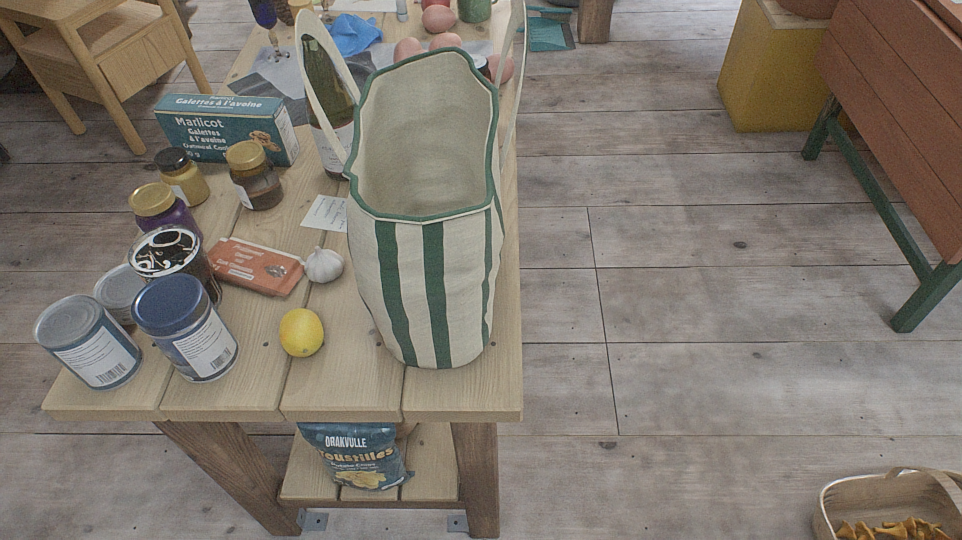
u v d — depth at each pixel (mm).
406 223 528
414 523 1368
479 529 1282
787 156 2184
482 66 1066
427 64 712
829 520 1332
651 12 2957
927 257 1838
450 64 709
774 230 1940
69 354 678
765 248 1889
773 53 2031
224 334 735
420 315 650
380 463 1083
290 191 986
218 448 977
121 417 748
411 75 727
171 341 675
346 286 845
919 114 1450
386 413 723
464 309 644
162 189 841
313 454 1249
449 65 711
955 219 1336
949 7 1394
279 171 1022
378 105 731
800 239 1909
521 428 1514
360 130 633
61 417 752
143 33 2184
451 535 1347
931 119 1410
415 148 820
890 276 1795
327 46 599
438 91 737
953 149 1341
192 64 2421
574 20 2932
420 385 735
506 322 793
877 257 1846
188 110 963
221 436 983
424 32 1329
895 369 1584
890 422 1486
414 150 825
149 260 733
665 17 2918
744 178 2113
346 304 824
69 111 2355
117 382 740
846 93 1760
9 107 2594
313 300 830
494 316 801
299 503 1219
